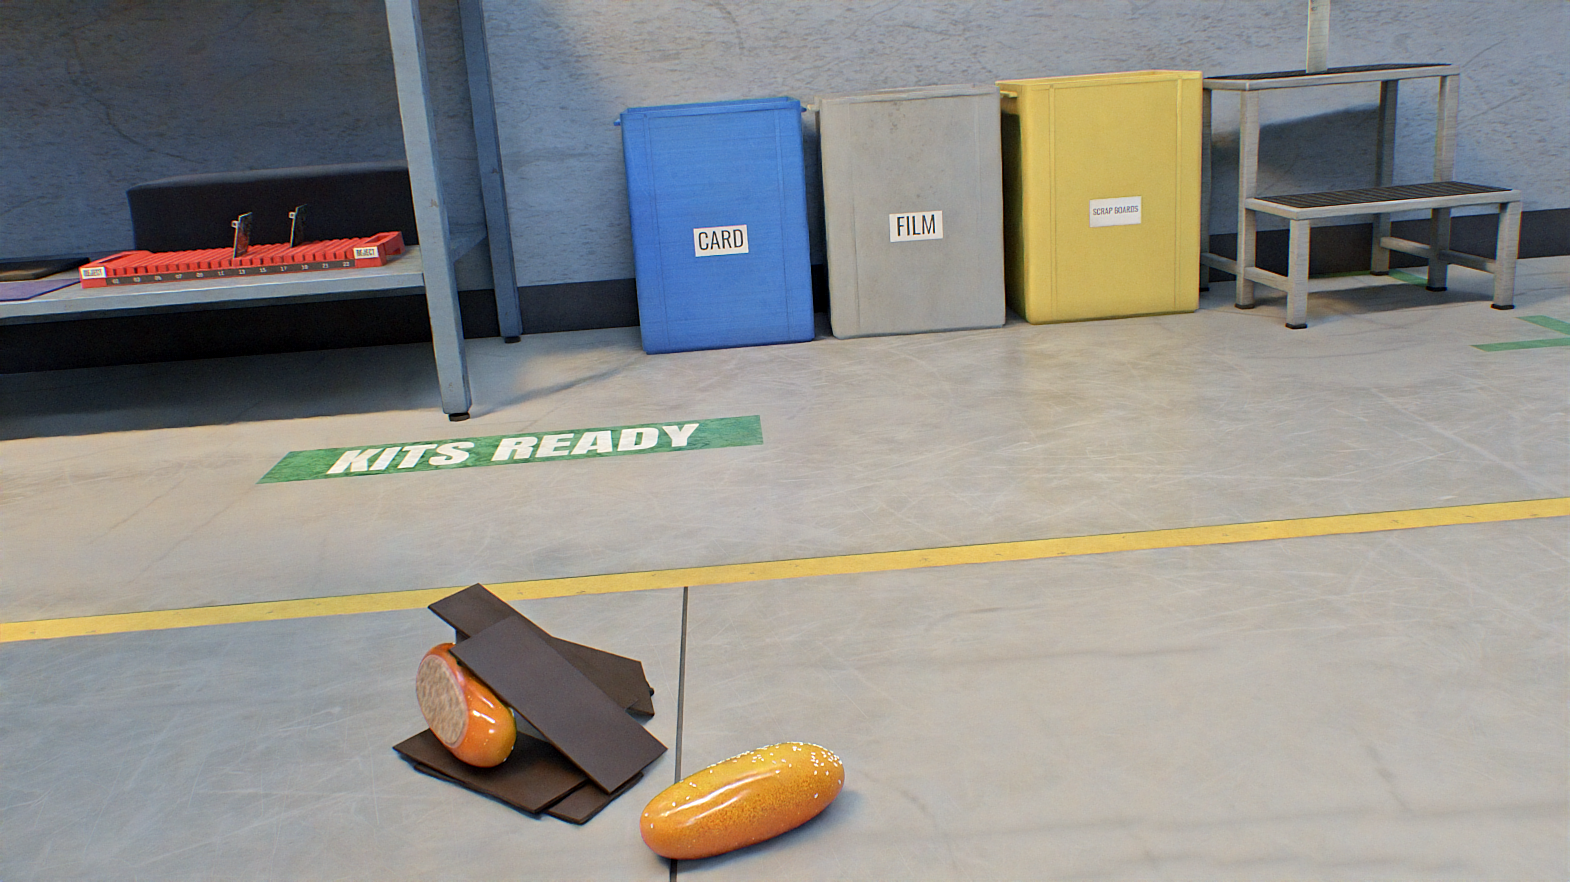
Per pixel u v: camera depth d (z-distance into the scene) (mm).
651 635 1284
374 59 2622
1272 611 1240
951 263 2478
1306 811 926
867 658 1204
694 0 2620
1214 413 1877
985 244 2470
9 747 1151
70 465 2028
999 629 1243
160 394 2464
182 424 2230
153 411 2336
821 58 2660
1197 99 2421
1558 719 1021
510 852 944
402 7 1948
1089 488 1607
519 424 2080
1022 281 2551
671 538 1539
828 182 2435
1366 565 1328
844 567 1415
